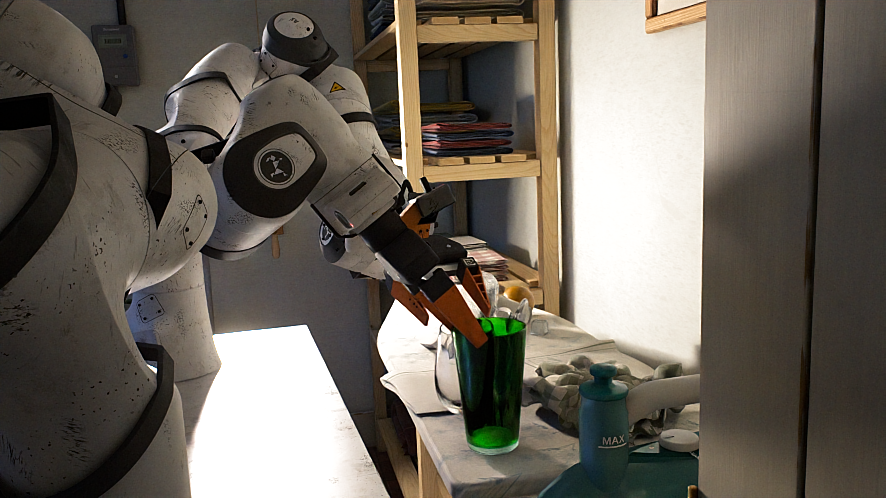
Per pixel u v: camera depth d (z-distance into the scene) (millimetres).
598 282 1821
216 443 948
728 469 439
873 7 309
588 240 1860
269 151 743
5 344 375
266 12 2711
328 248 1160
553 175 1958
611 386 726
